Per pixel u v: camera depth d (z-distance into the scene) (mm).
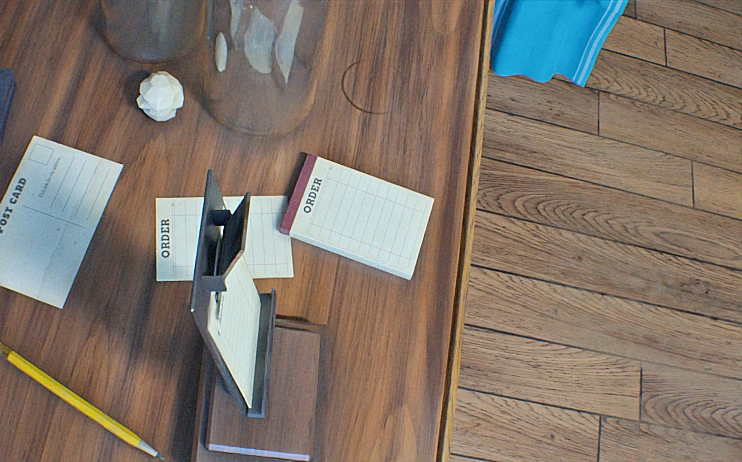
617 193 2318
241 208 576
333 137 924
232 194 878
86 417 759
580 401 2045
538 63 1988
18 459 732
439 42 1001
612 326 2143
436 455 797
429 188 914
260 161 899
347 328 834
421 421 804
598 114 2425
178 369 792
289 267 851
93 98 903
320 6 999
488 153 2312
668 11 2653
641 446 2015
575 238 2238
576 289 2174
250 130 913
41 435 745
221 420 736
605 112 2432
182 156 888
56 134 879
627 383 2082
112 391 773
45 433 746
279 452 731
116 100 906
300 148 912
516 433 1989
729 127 2484
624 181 2339
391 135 935
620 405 2054
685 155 2411
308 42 974
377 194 890
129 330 801
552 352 2090
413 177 917
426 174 920
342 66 966
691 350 2145
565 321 2131
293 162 904
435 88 971
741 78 2580
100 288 814
